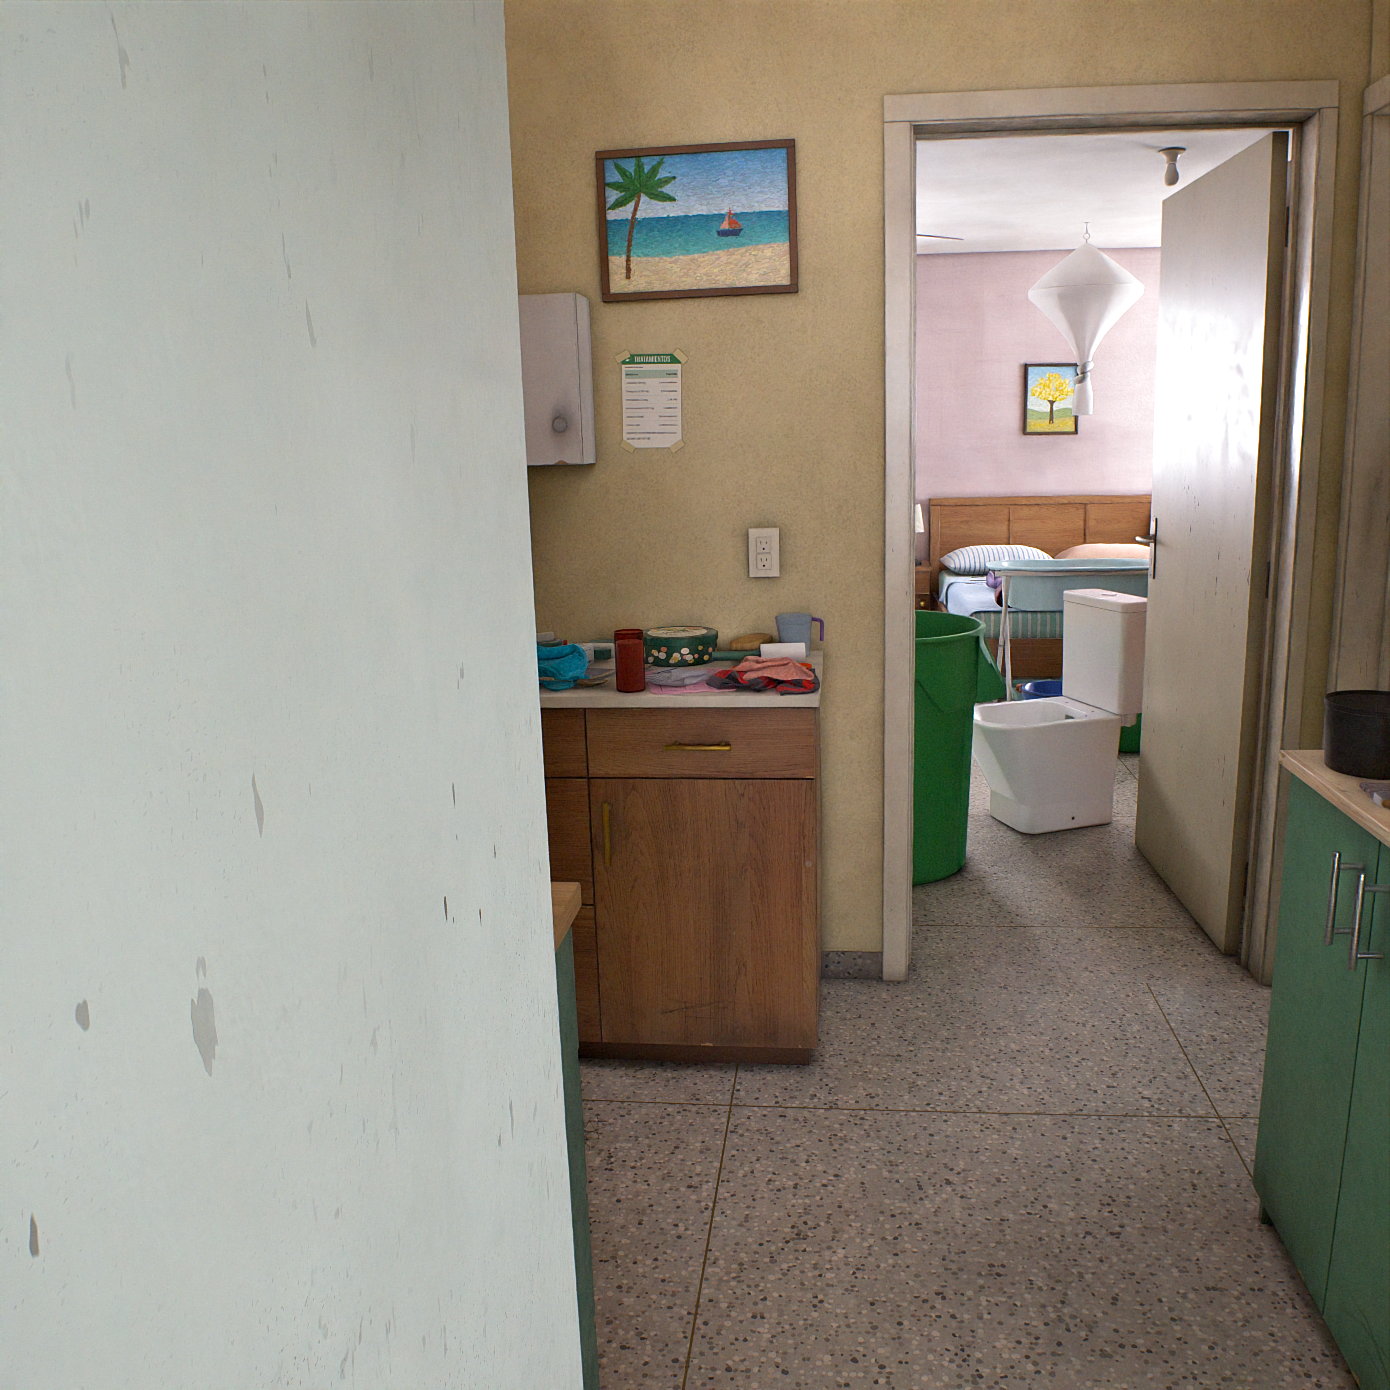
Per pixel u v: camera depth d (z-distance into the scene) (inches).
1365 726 67.66
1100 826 164.44
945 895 141.83
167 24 10.22
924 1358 70.18
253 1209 11.72
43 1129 8.43
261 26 12.09
